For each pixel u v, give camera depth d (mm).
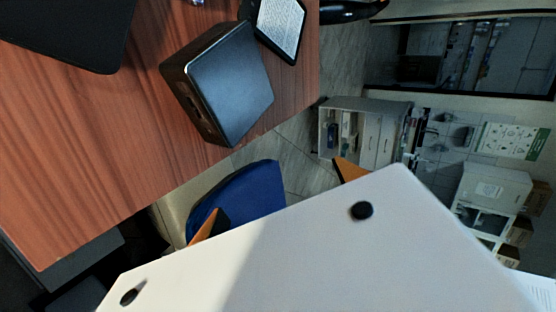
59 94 190
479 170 2979
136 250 1072
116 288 94
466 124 3019
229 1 308
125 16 202
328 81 2455
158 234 1048
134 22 223
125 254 1021
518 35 4937
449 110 3058
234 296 63
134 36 225
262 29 362
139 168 257
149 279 88
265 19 363
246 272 69
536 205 2756
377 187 72
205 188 943
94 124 214
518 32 4919
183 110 287
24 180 183
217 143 306
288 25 416
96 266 931
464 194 3100
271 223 82
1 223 177
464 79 5739
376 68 4024
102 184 229
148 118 253
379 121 1912
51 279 697
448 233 50
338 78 2669
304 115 2167
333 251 61
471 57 5497
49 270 689
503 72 5309
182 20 261
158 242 1146
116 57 203
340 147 2245
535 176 2859
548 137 2645
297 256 65
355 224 64
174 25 255
